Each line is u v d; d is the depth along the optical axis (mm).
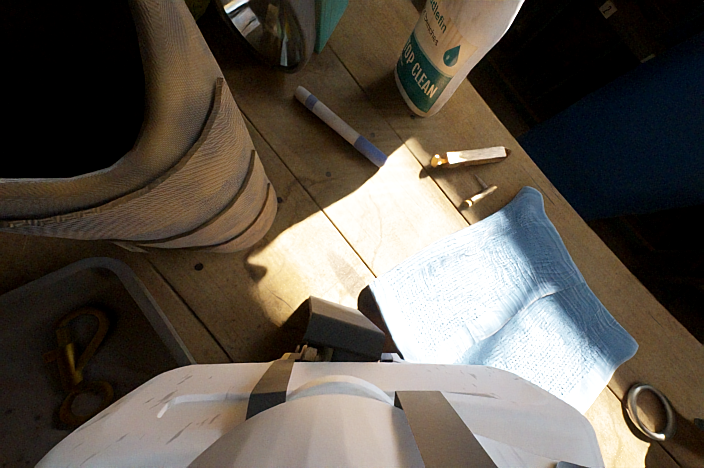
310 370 132
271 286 249
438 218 303
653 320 344
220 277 241
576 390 298
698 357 347
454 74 250
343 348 159
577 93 1416
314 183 276
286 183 269
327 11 266
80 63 112
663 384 330
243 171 134
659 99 654
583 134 790
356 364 141
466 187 318
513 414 83
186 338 228
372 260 276
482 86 1391
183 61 71
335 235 272
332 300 260
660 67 680
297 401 53
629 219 1347
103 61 115
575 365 305
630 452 305
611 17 969
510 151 320
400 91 312
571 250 337
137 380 214
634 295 345
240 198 138
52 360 200
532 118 1378
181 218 105
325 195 276
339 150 289
